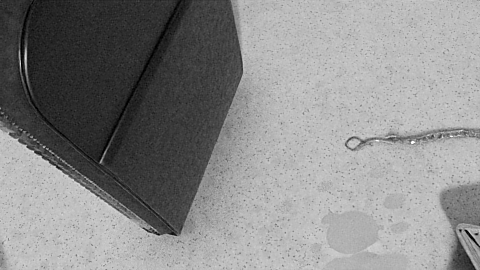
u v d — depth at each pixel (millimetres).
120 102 130
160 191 169
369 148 229
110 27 117
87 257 223
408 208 211
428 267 198
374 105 240
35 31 91
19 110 98
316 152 232
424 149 224
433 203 211
